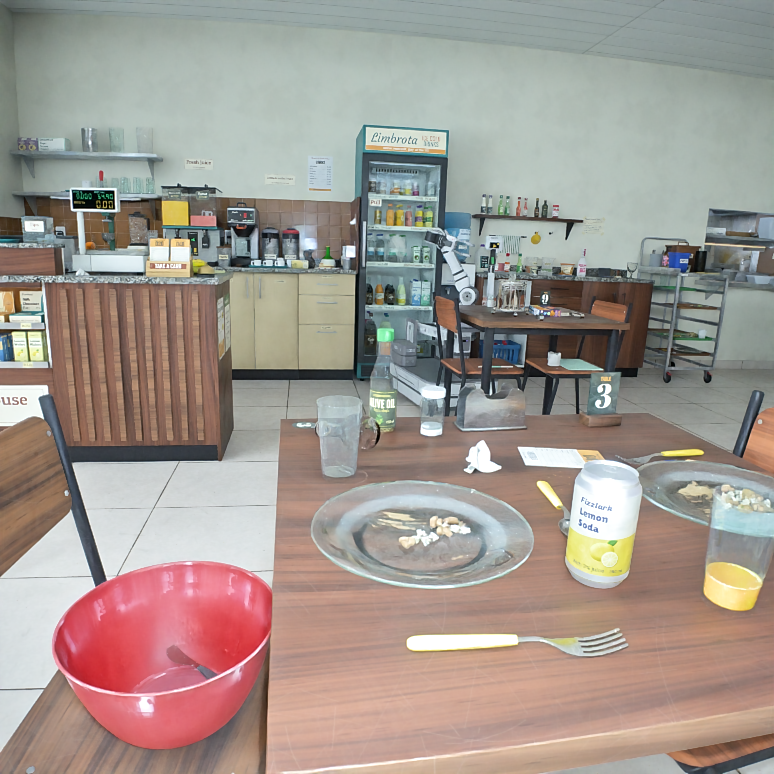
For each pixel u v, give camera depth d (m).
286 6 4.169
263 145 4.750
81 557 1.970
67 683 0.809
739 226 9.256
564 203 5.240
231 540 2.138
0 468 0.748
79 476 2.649
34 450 0.831
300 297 4.501
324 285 4.505
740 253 9.250
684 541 0.687
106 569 1.906
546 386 3.748
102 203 2.654
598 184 5.242
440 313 3.263
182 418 2.817
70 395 2.710
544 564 0.629
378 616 0.530
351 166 4.894
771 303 5.808
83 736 0.720
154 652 0.844
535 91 4.959
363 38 4.657
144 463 2.841
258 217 4.814
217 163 4.731
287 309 4.509
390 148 4.294
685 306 4.941
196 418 2.836
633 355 5.181
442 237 3.281
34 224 2.518
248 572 0.854
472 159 5.026
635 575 0.610
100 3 4.110
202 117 4.627
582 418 1.153
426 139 4.315
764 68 4.940
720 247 9.716
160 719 0.633
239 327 4.488
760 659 0.479
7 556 0.735
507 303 3.019
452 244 3.235
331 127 4.793
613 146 5.176
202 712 0.655
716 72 5.144
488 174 5.077
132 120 4.554
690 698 0.435
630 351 5.167
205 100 4.599
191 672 0.841
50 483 0.859
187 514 2.328
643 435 1.097
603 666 0.471
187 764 0.690
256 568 1.959
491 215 5.001
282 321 4.525
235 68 4.573
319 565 0.613
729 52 4.626
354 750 0.383
